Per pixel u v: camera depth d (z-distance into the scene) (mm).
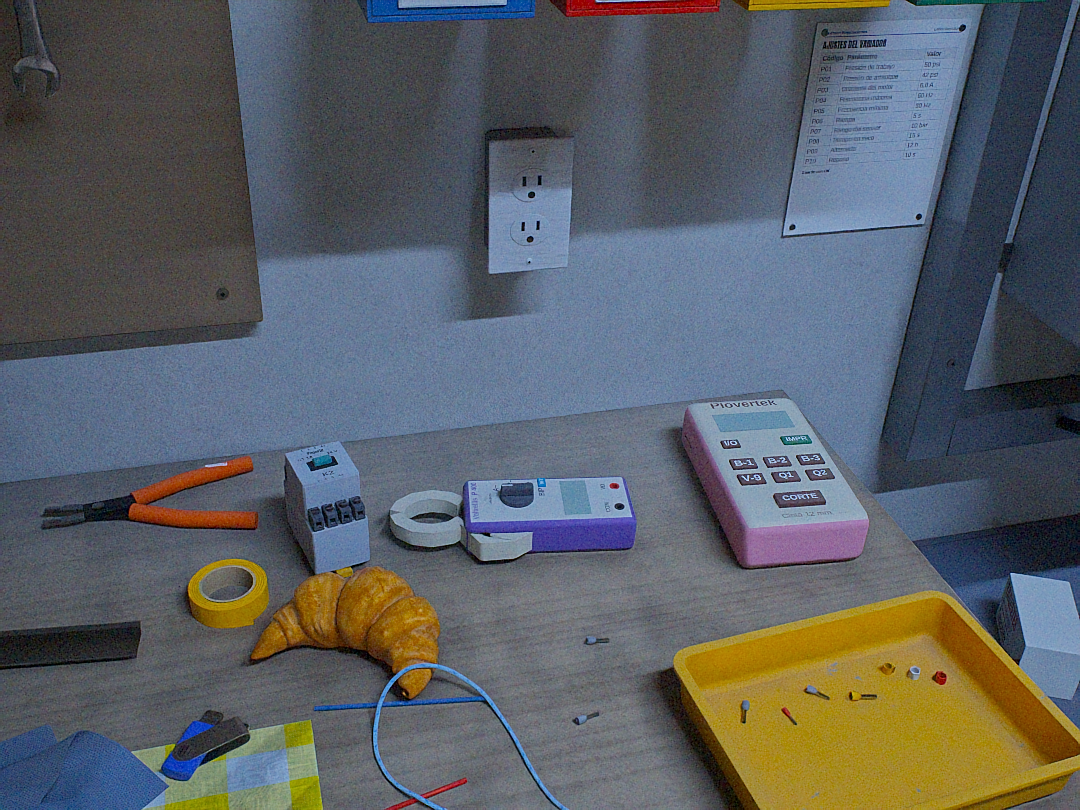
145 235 882
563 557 922
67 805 678
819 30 958
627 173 985
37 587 869
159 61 816
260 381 997
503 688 799
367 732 761
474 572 902
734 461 958
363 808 710
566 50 912
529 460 1035
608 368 1091
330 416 1035
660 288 1058
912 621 843
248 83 859
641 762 748
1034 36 961
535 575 902
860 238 1089
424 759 744
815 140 1013
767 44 956
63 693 780
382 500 976
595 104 943
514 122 932
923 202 1081
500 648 832
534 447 1053
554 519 909
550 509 919
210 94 838
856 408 1206
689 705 771
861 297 1127
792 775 739
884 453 1253
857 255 1098
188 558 903
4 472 977
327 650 824
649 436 1076
